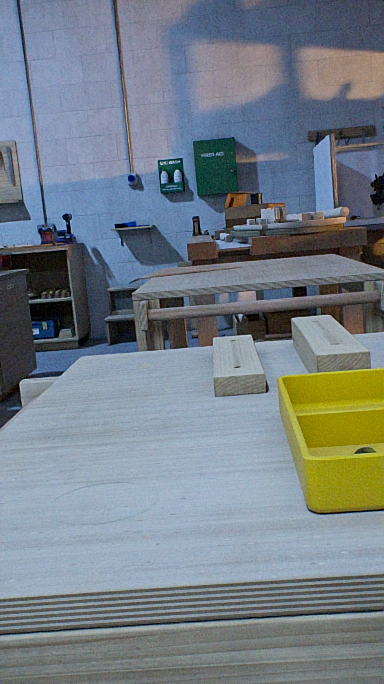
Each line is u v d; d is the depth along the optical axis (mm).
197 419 574
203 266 2460
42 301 6233
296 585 314
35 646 323
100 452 511
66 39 6449
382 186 5594
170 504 405
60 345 6327
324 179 5344
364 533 348
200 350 881
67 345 6325
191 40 6412
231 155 6409
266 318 5104
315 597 314
